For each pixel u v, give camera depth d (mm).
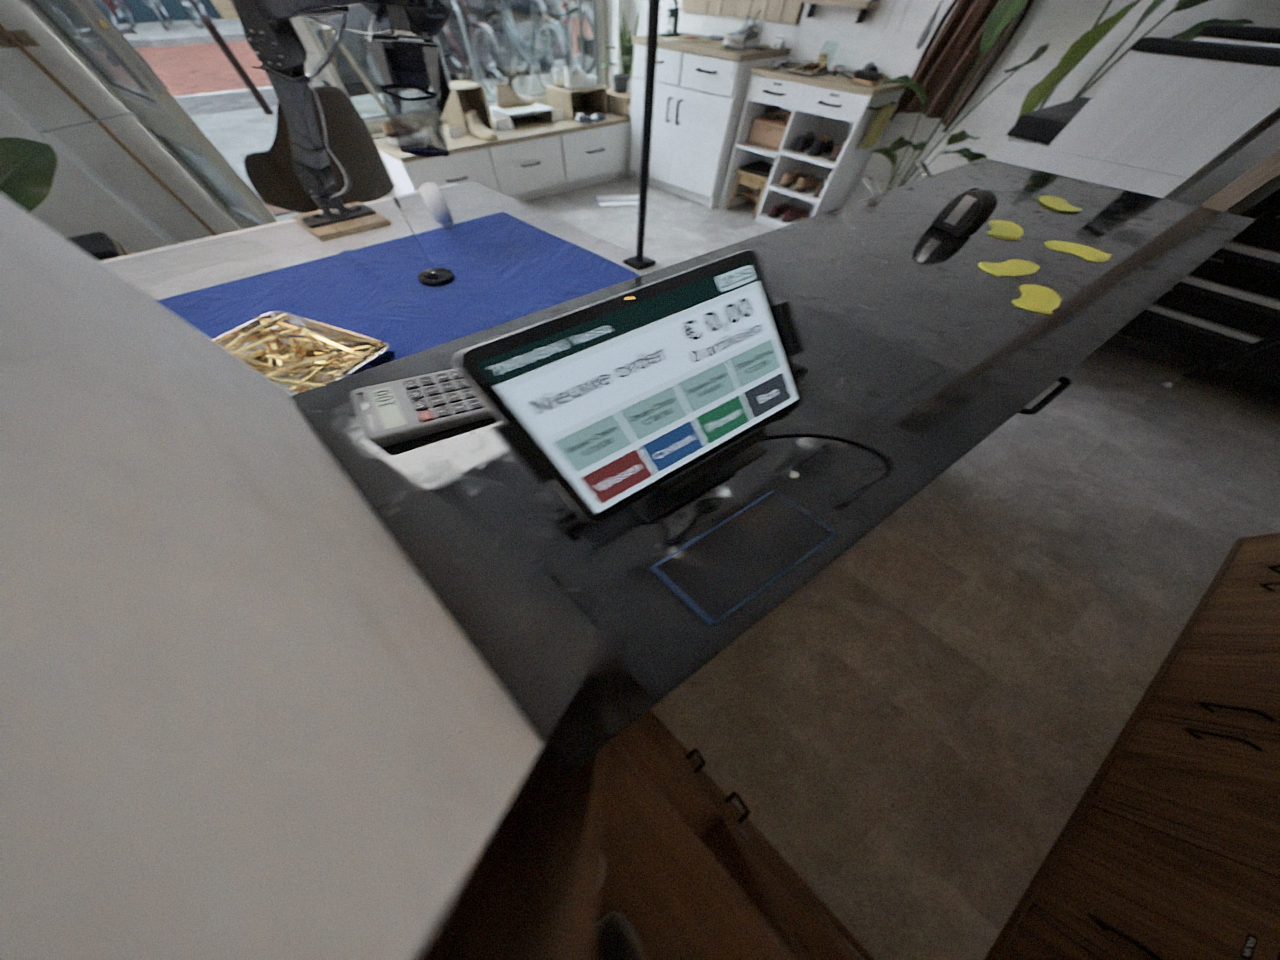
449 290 876
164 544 124
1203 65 1032
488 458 366
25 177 1207
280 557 170
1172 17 1445
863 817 917
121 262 937
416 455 368
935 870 866
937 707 1050
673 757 736
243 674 110
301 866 85
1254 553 1258
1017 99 1820
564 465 251
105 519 114
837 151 2211
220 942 66
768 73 2152
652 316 252
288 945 73
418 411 379
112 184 2094
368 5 647
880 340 479
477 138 2556
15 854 57
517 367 220
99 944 56
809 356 460
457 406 383
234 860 76
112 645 89
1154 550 1326
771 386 320
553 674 260
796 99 2153
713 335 280
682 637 275
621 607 287
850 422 398
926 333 489
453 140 2527
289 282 889
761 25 2198
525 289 881
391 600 228
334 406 404
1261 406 1743
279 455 265
